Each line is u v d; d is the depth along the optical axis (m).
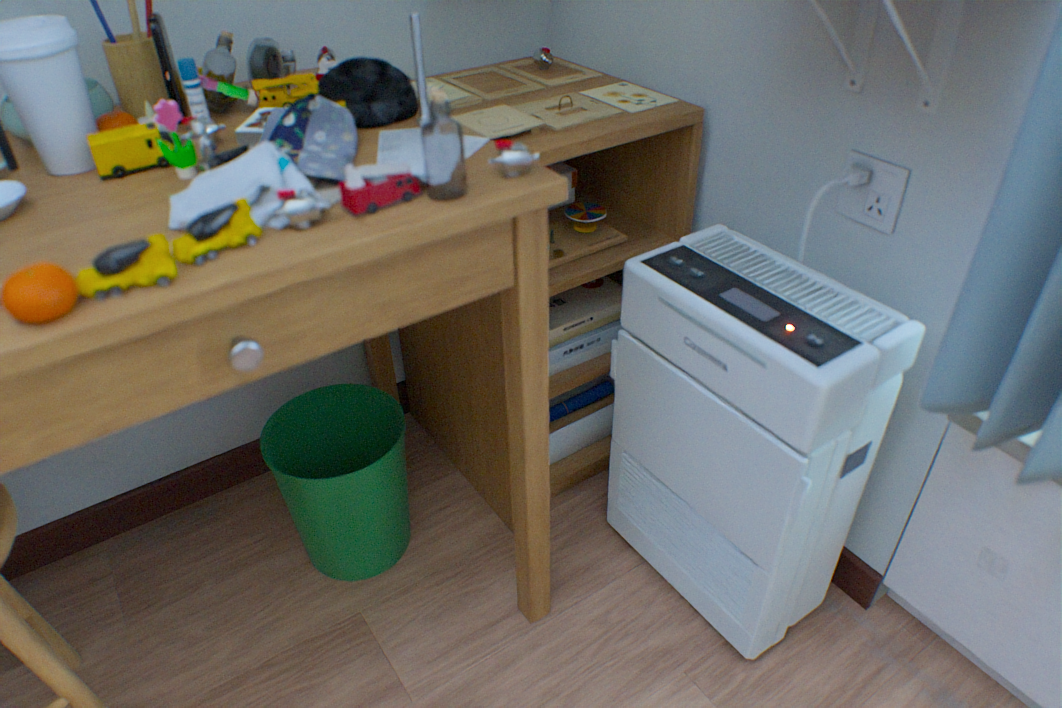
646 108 1.084
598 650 1.146
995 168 0.795
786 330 0.857
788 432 0.852
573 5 1.290
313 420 1.280
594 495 1.410
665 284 0.954
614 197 1.317
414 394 1.541
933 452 0.992
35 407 0.582
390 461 1.148
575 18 1.298
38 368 0.549
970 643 1.038
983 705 1.050
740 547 1.009
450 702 1.083
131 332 0.577
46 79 0.738
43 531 1.265
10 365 0.536
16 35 0.707
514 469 1.009
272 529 1.359
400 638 1.171
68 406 0.597
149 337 0.608
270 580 1.266
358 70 0.876
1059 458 0.705
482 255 0.767
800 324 0.866
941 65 0.800
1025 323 0.741
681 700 1.076
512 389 0.922
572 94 1.137
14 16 0.912
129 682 1.114
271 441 1.198
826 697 1.071
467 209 0.704
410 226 0.677
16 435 0.583
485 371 1.180
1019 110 0.753
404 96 0.905
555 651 1.147
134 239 0.670
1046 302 0.650
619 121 1.042
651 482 1.149
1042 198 0.654
